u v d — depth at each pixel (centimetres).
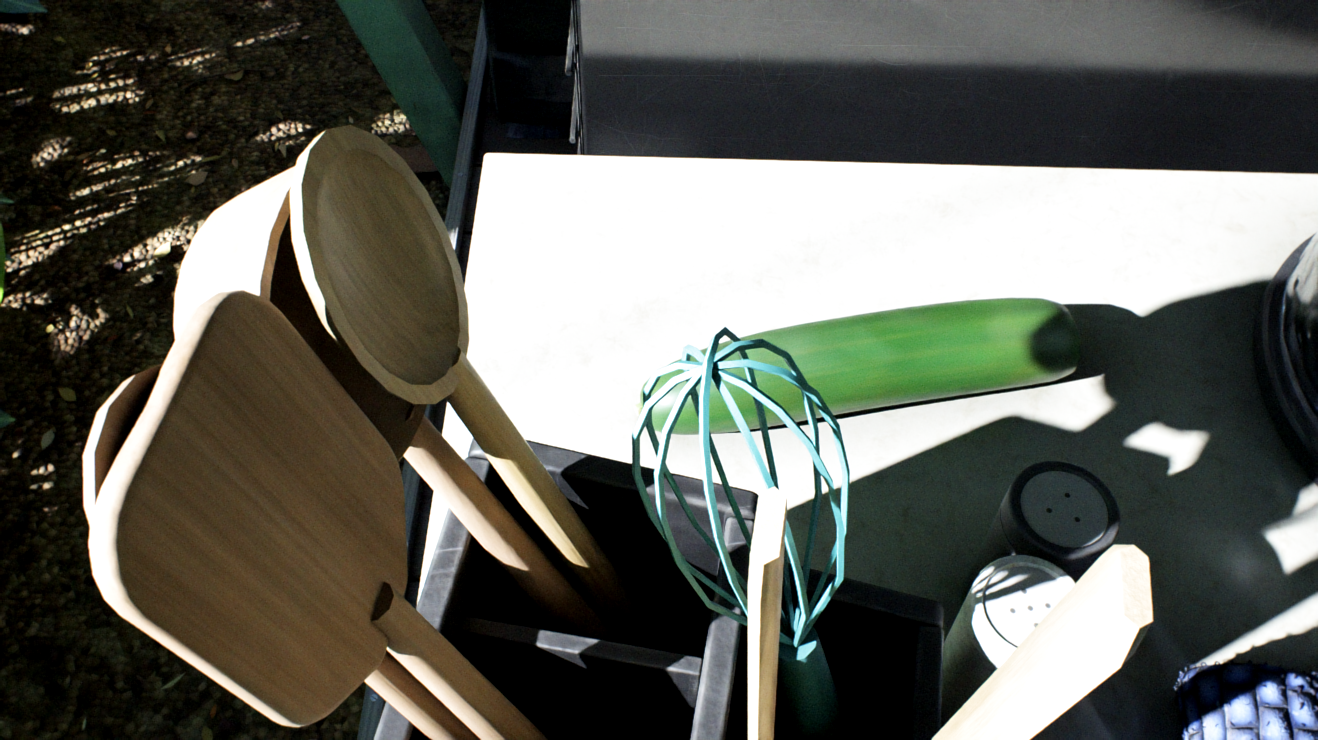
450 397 30.8
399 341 28.8
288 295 31.3
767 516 20.9
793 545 27.6
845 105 70.8
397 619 27.3
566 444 56.9
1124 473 56.5
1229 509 55.4
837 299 62.4
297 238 24.4
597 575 38.9
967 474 56.3
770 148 73.9
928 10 65.0
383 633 27.4
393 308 28.8
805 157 74.4
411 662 28.6
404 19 175.3
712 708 34.0
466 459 37.5
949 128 72.2
